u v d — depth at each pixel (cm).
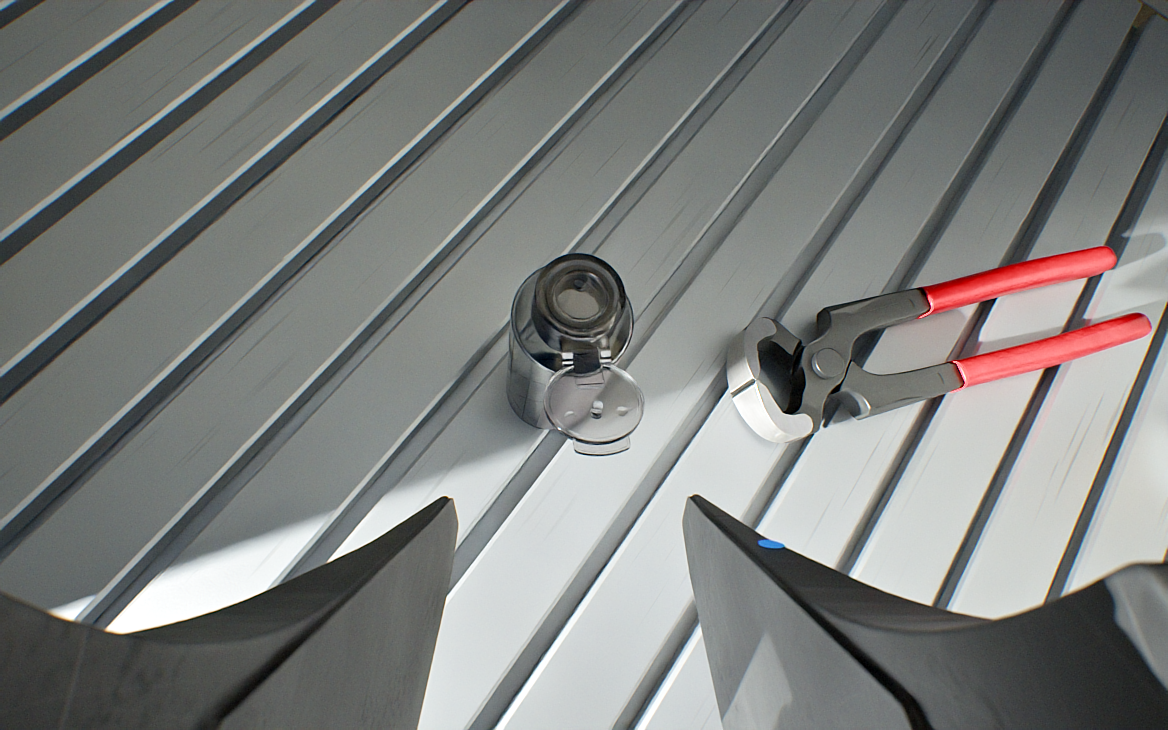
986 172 31.8
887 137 33.0
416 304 25.2
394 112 27.4
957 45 35.8
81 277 23.3
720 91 32.1
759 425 24.9
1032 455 27.6
